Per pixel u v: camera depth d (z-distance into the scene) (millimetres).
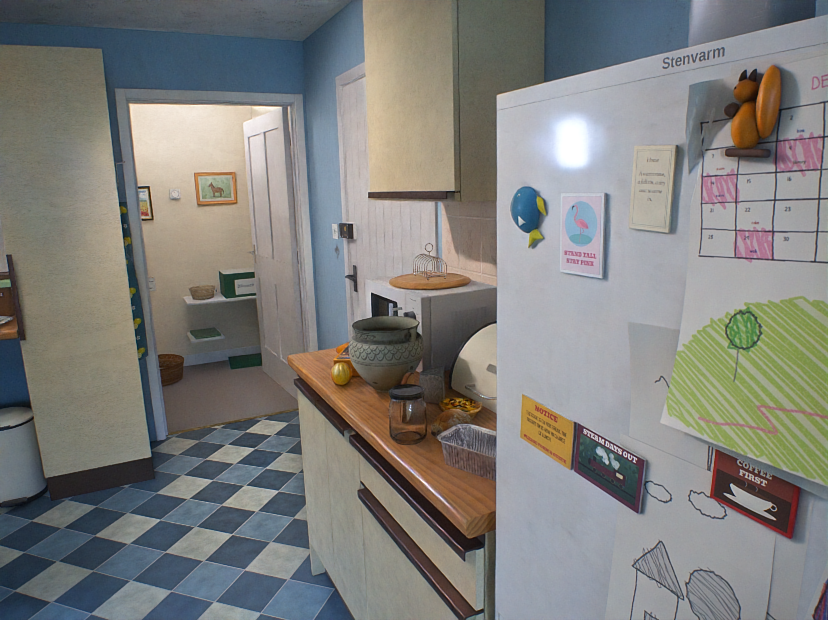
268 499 2866
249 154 4471
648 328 654
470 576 1099
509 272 892
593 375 753
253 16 3027
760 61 509
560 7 1570
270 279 4387
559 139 757
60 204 2636
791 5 574
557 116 755
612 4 1409
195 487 2996
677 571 658
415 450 1318
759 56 510
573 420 798
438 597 1240
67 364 2761
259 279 4673
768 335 522
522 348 885
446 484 1163
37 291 2652
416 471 1222
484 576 1091
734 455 558
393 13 1785
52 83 2538
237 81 3444
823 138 470
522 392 898
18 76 2475
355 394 1688
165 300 4964
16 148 2519
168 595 2178
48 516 2734
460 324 1832
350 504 1721
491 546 1081
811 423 478
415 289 1875
